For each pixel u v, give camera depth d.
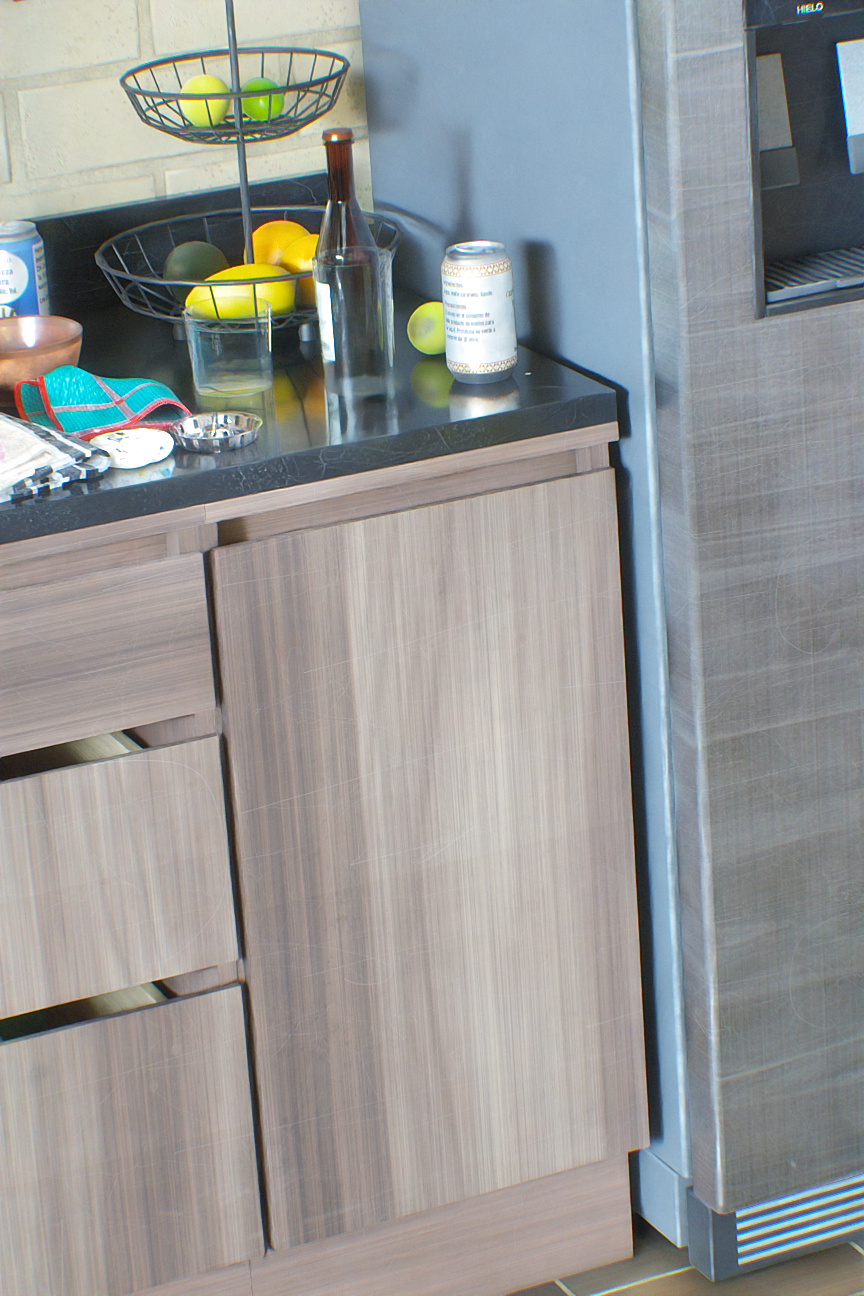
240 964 3.576
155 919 3.500
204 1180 3.598
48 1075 3.497
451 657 3.557
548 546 3.568
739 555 3.553
